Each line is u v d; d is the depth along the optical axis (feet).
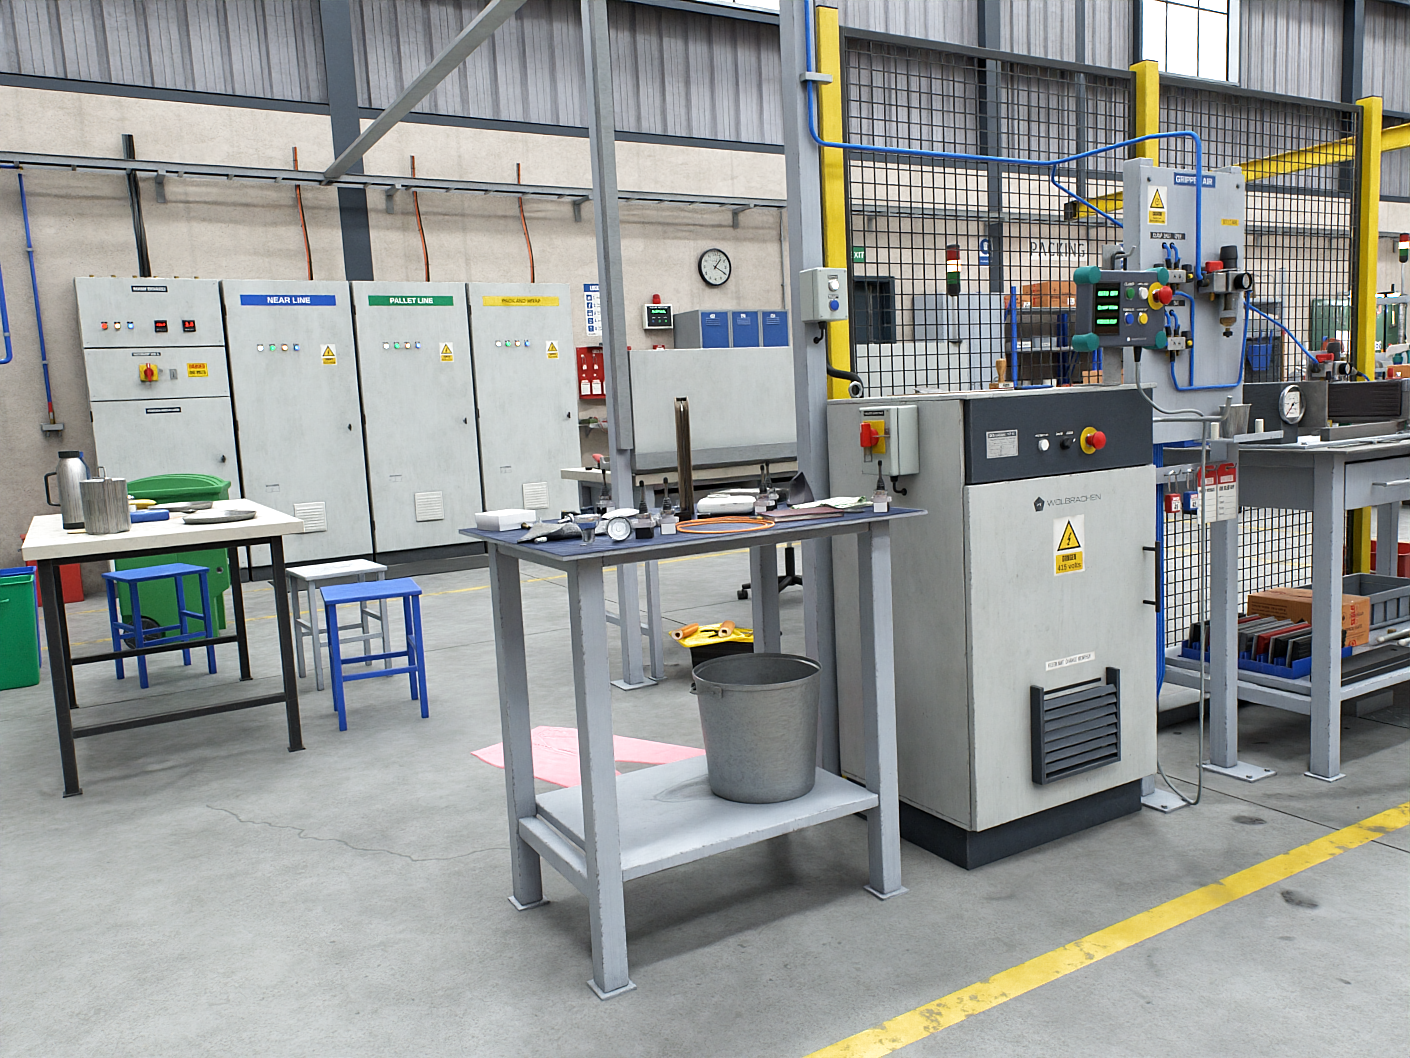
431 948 7.124
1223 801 8.893
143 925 7.692
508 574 7.369
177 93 23.648
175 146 23.700
